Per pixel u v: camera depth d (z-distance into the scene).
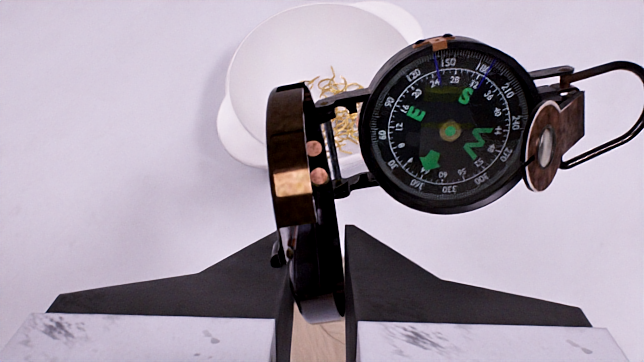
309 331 0.346
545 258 0.377
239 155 0.354
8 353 0.075
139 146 0.438
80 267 0.397
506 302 0.091
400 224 0.395
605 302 0.362
